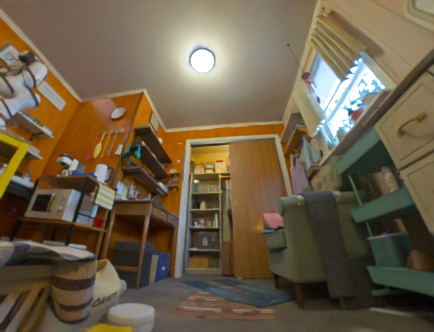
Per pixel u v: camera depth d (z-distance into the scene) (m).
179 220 2.279
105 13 1.485
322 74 1.495
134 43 1.783
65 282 0.249
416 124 0.411
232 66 2.052
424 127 0.390
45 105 1.894
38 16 1.431
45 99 1.891
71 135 2.098
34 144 1.759
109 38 1.711
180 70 2.105
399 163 0.477
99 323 0.459
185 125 3.048
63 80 2.127
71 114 2.308
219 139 2.884
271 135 2.791
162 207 1.732
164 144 2.993
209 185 3.482
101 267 0.654
